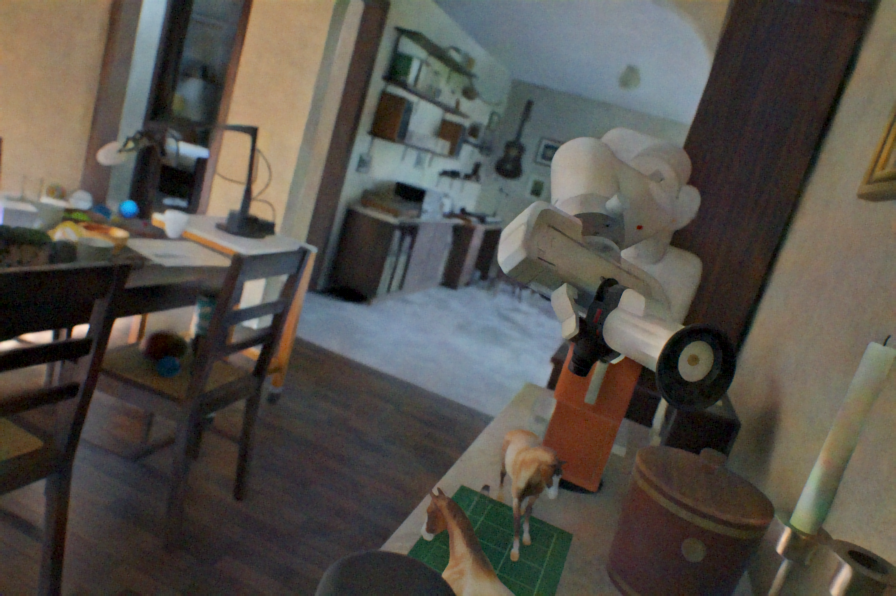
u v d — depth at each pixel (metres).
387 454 2.930
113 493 2.115
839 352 1.000
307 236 5.152
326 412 3.162
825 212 1.414
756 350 1.615
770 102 1.711
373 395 3.539
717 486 0.800
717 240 1.786
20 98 3.731
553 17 4.801
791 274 1.529
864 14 1.616
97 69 4.129
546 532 0.918
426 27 5.535
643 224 0.738
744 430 1.439
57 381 2.481
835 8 1.634
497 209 8.628
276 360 3.048
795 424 1.090
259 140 3.853
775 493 1.065
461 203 8.113
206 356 1.812
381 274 5.235
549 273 0.599
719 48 1.734
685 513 0.766
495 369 4.660
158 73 5.493
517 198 8.532
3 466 1.376
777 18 1.685
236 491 2.268
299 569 2.026
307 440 2.837
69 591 1.688
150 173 5.756
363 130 5.111
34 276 1.212
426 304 5.975
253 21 3.790
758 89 1.716
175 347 2.043
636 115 7.979
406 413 3.436
